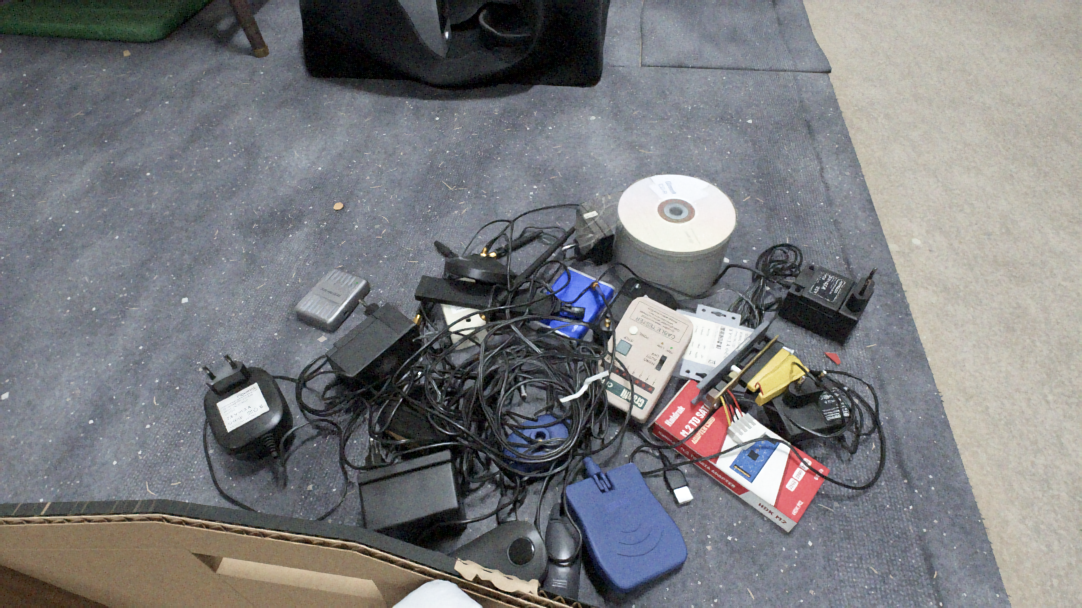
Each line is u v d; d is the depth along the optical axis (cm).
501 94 89.3
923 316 59.8
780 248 66.0
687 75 90.5
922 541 45.2
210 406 50.5
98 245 71.3
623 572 42.1
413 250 68.3
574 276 62.7
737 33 98.7
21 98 95.2
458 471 50.6
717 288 62.6
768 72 90.1
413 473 45.3
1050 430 51.2
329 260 67.9
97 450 53.4
